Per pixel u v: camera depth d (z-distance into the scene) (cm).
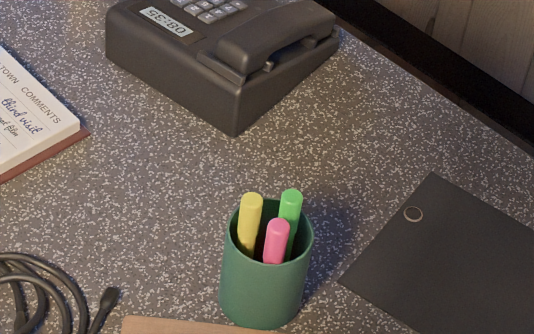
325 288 117.4
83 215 124.1
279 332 113.7
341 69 139.8
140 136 132.1
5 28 144.5
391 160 129.6
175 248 121.0
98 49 141.9
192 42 132.5
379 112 134.8
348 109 135.1
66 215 124.0
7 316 114.9
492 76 258.3
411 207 124.2
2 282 116.6
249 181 127.5
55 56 141.0
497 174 128.0
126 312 115.4
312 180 127.6
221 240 121.8
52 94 136.6
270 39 129.4
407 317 114.3
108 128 132.9
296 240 114.1
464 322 113.7
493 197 125.7
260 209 108.2
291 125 133.3
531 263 118.7
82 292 117.1
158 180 127.5
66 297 116.6
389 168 128.8
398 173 128.2
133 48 135.7
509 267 118.4
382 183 127.2
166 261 119.9
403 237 121.5
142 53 134.9
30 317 114.9
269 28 131.0
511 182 127.2
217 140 131.7
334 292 117.0
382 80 138.5
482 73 259.8
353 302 116.1
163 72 134.0
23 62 140.3
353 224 123.2
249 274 108.5
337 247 121.1
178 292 117.1
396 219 123.2
